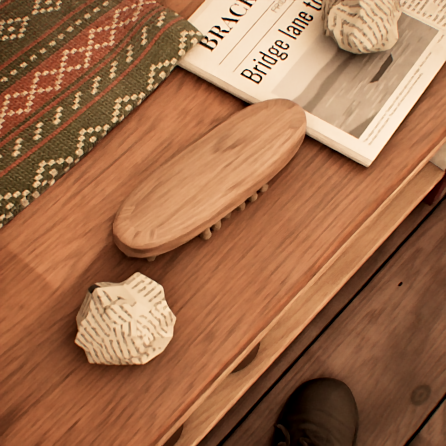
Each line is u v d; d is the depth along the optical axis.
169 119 0.726
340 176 0.710
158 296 0.621
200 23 0.755
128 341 0.602
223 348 0.645
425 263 1.190
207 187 0.656
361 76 0.740
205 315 0.655
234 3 0.767
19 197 0.677
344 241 0.699
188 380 0.634
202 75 0.735
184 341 0.646
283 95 0.728
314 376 1.117
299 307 1.056
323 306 1.071
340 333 1.143
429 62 0.750
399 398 1.110
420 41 0.759
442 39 0.761
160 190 0.653
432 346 1.141
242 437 1.080
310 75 0.738
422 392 1.114
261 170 0.667
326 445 1.035
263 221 0.690
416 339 1.144
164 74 0.727
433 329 1.151
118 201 0.692
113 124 0.708
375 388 1.114
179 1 0.778
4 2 0.757
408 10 0.773
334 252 0.696
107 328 0.603
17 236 0.675
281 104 0.691
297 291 0.680
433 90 0.750
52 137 0.701
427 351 1.138
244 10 0.764
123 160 0.708
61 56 0.736
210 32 0.752
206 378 0.636
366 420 1.096
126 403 0.625
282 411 1.084
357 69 0.743
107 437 0.614
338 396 1.069
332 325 1.147
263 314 0.658
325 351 1.131
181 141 0.717
